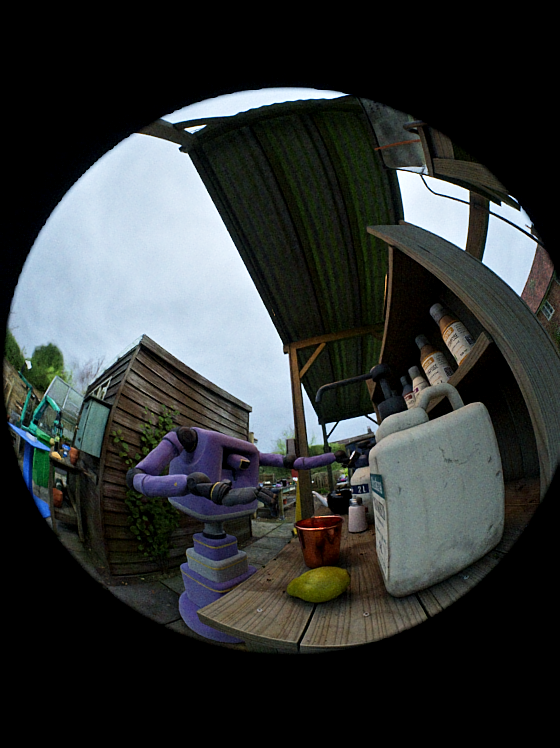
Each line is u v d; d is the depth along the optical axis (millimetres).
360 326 1516
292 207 738
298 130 274
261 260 1076
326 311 1448
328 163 488
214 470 610
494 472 73
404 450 143
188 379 1750
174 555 660
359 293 1281
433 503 98
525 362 67
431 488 108
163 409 1261
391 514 116
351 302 1369
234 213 770
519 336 81
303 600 79
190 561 397
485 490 69
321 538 197
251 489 337
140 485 305
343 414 3027
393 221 768
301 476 997
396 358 685
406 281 376
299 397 1314
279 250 1020
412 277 362
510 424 154
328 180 599
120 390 898
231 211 760
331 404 2851
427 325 515
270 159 451
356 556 184
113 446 718
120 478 665
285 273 1165
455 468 106
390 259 337
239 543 1492
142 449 923
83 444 509
